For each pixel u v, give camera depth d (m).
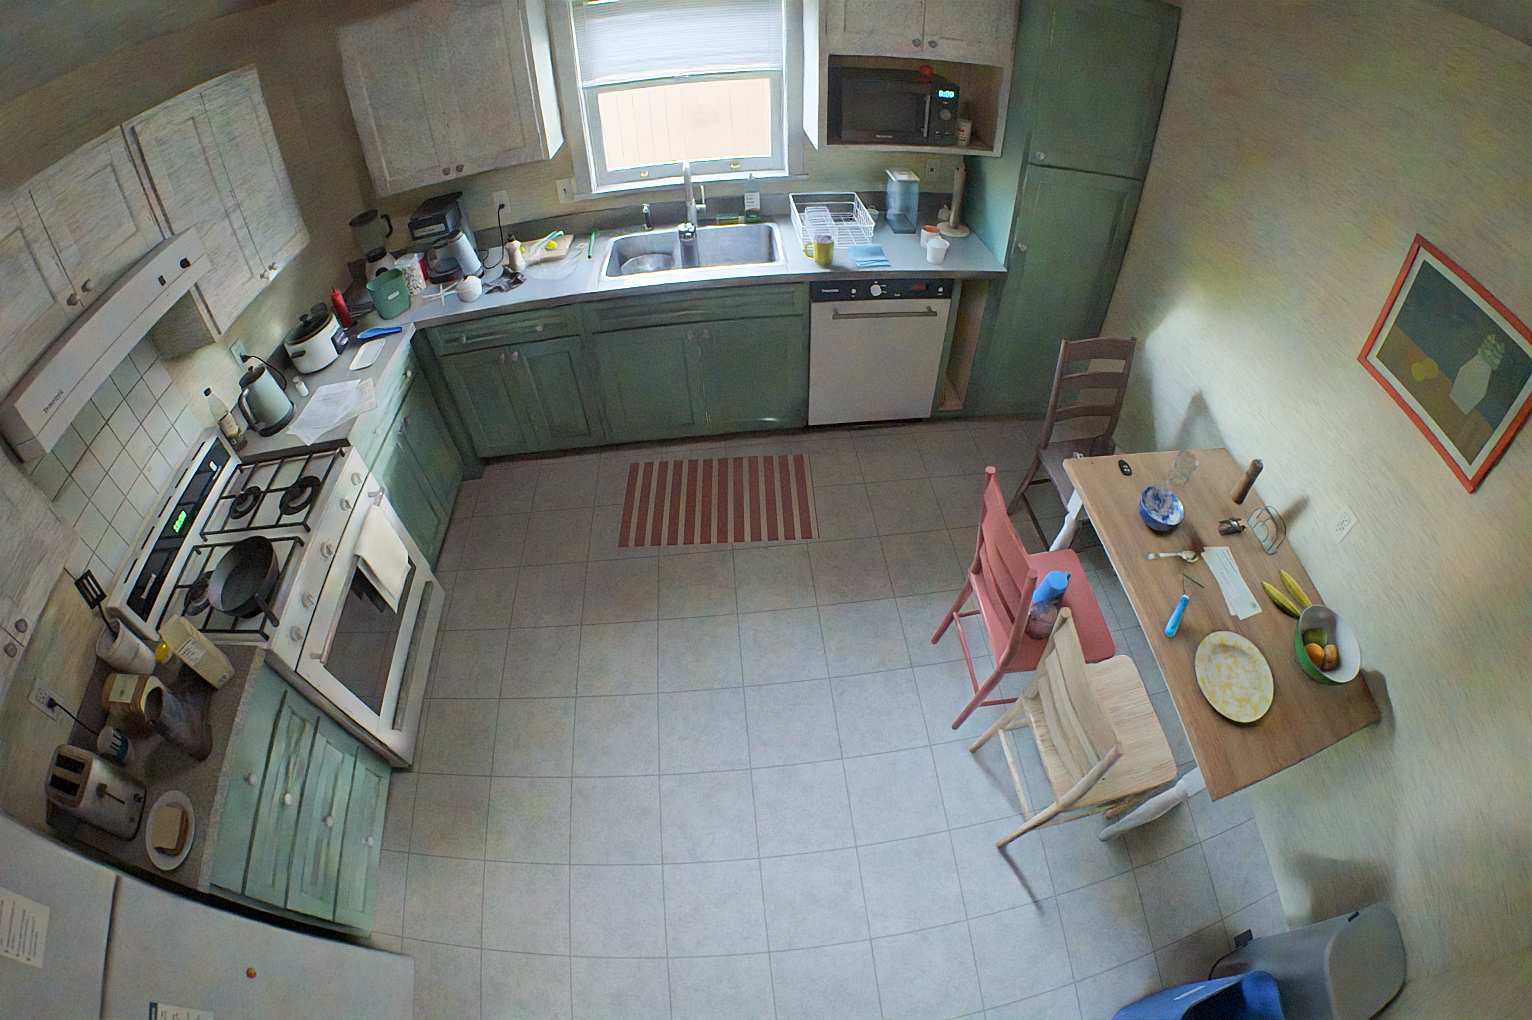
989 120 2.116
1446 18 0.518
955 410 2.912
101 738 0.830
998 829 1.726
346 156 2.082
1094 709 1.117
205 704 1.006
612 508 2.684
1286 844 1.410
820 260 2.268
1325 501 1.375
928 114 2.008
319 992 0.902
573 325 2.327
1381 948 0.768
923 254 2.363
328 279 2.308
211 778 0.914
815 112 2.019
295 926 1.371
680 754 1.943
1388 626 1.115
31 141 0.583
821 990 1.414
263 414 1.663
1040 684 1.472
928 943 1.495
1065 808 1.355
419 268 2.339
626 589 2.396
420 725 1.966
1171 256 1.984
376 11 1.645
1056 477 2.148
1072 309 2.480
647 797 1.838
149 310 0.932
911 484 2.752
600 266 2.340
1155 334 2.188
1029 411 2.917
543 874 1.640
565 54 1.980
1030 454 2.878
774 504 2.683
